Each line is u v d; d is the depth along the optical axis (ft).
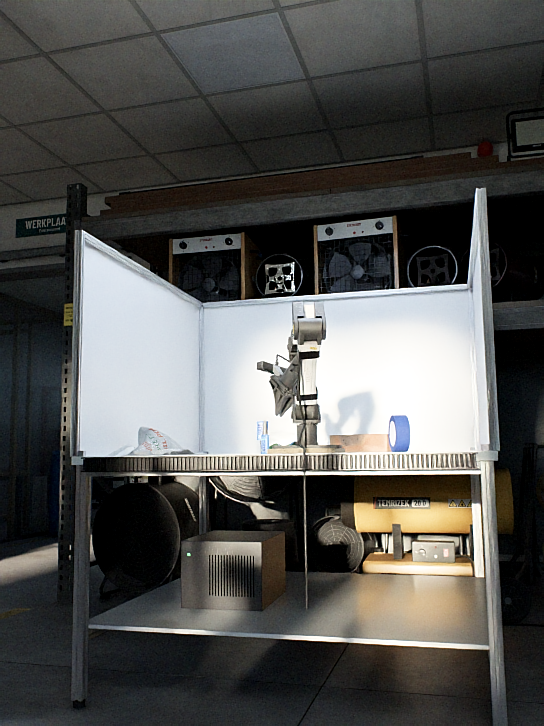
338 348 10.120
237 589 7.366
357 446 8.103
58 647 8.771
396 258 10.711
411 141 14.450
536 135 10.930
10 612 10.793
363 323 10.070
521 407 13.812
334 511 13.285
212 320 10.667
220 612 7.260
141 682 7.363
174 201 11.786
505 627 9.475
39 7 9.993
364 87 12.289
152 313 8.977
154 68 11.595
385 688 7.072
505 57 11.419
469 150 14.712
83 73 11.722
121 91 12.309
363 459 6.084
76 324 7.071
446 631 6.363
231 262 11.625
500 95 12.630
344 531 12.670
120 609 7.468
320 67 11.643
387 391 9.870
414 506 10.430
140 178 16.174
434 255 11.505
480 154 14.466
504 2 10.014
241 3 9.969
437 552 10.251
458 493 10.326
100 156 14.965
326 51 11.178
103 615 7.194
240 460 6.375
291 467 6.237
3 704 6.757
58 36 10.689
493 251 10.775
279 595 8.001
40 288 30.486
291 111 13.109
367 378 9.963
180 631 6.572
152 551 11.835
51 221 17.318
